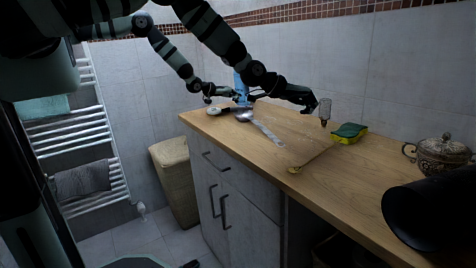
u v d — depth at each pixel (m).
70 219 1.584
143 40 1.495
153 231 1.691
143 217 1.783
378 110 0.756
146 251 1.534
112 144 1.513
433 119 0.638
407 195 0.437
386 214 0.425
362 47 0.746
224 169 0.856
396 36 0.660
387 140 0.733
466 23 0.539
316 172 0.610
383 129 0.758
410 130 0.692
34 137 1.280
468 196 0.353
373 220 0.447
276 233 0.713
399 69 0.675
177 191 1.500
